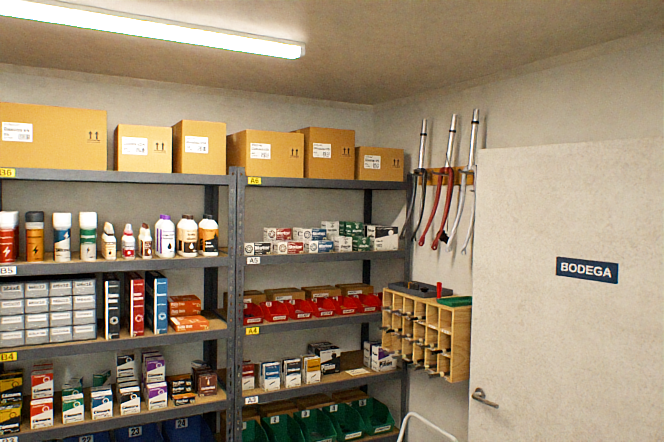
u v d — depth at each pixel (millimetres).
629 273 1685
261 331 2521
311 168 2632
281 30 1798
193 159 2350
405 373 2930
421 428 2868
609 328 1739
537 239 1952
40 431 2104
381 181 2793
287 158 2566
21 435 2074
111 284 2218
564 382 1871
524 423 2007
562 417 1879
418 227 2677
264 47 1868
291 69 2353
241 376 2483
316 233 2746
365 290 3069
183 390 2465
